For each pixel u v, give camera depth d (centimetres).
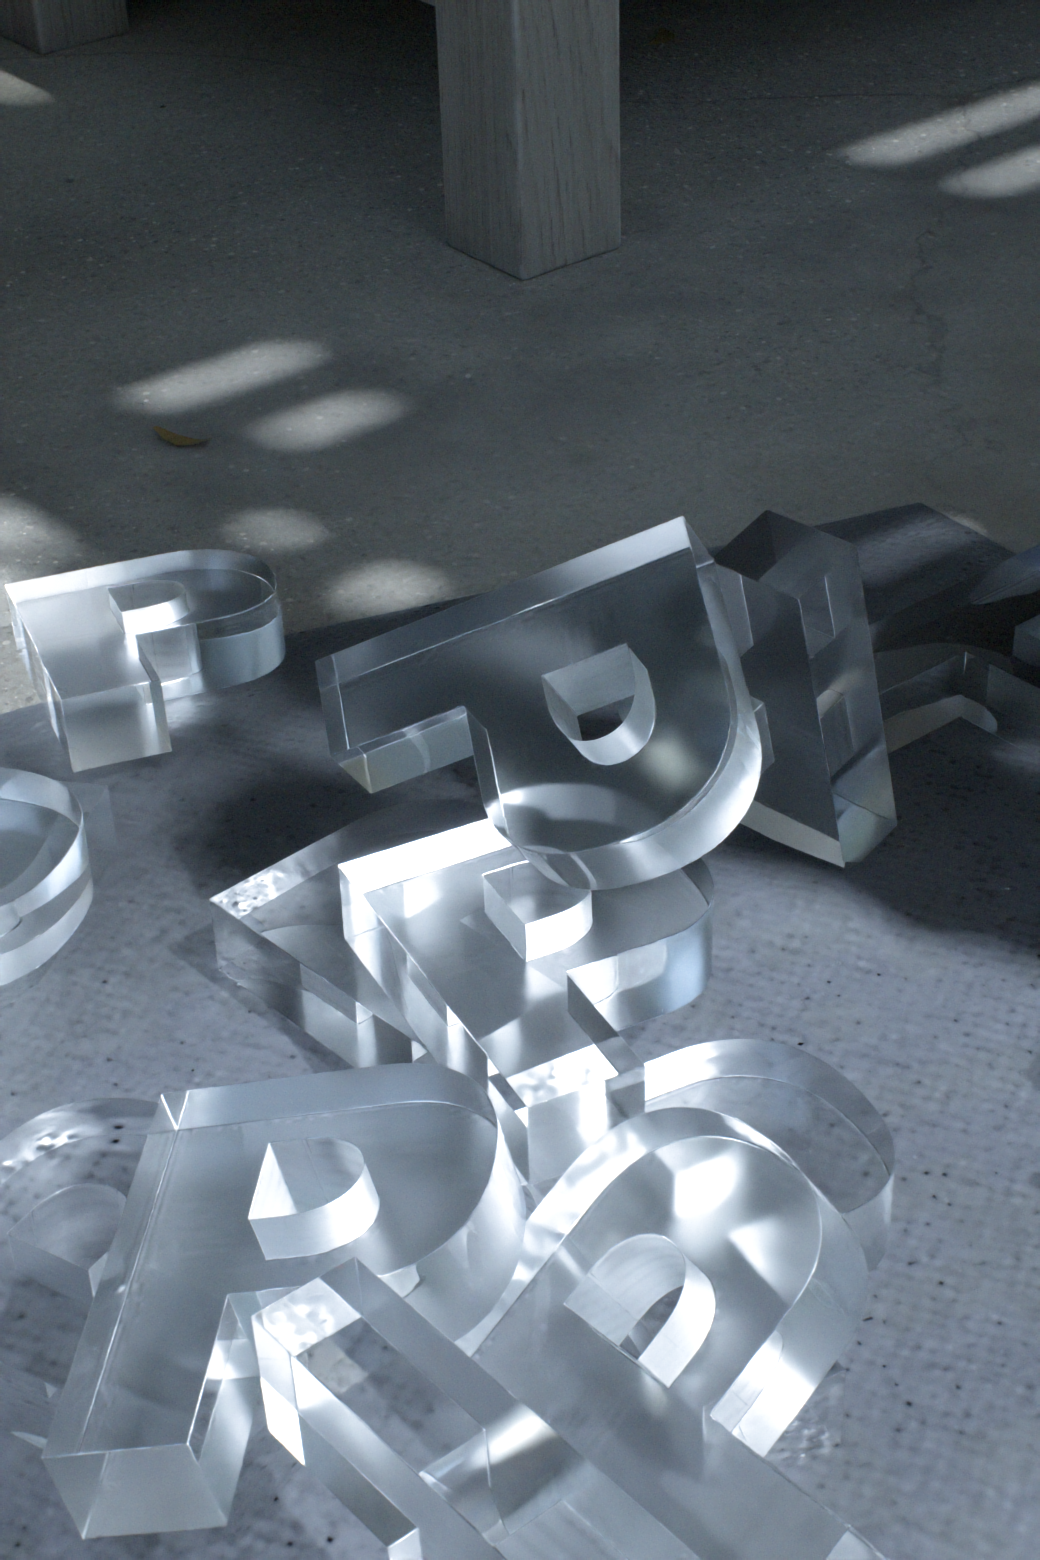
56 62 143.6
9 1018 70.4
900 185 123.4
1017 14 145.1
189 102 137.1
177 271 117.3
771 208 121.4
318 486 98.5
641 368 106.7
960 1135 65.3
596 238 116.4
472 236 116.6
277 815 78.2
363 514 96.6
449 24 111.9
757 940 72.1
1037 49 139.8
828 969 71.1
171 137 132.5
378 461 100.2
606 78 112.6
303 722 82.8
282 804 78.7
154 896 74.8
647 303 112.3
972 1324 59.6
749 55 140.6
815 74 137.6
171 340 110.7
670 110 133.5
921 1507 54.9
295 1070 68.1
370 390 105.8
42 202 125.2
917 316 110.3
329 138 131.6
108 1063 68.6
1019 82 135.4
